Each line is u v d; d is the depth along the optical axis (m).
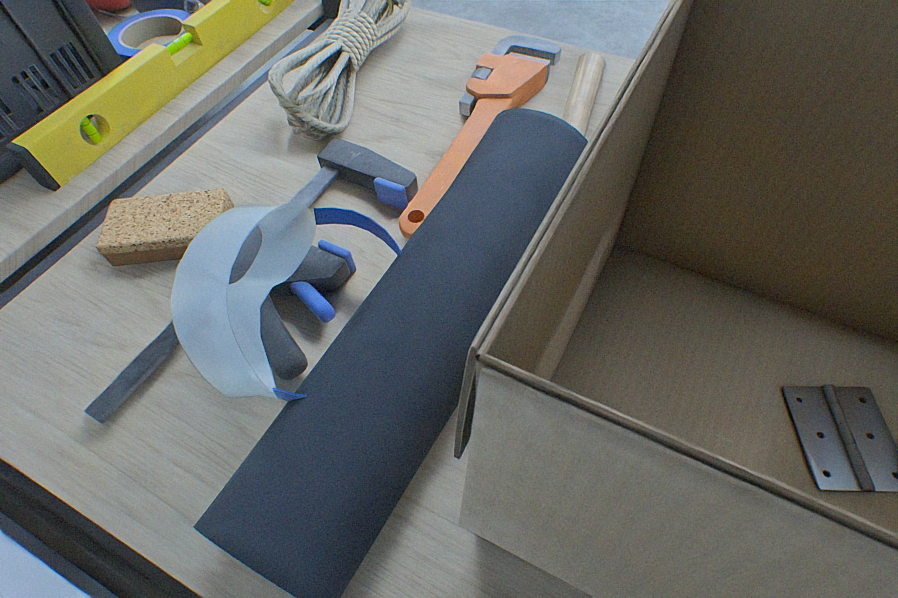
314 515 0.302
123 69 0.587
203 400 0.417
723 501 0.139
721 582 0.167
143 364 0.421
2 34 0.521
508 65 0.599
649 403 0.396
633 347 0.423
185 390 0.422
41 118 0.576
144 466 0.389
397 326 0.367
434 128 0.589
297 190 0.544
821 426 0.377
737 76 0.323
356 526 0.310
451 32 0.697
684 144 0.374
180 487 0.379
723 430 0.382
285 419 0.344
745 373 0.406
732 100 0.336
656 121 0.371
